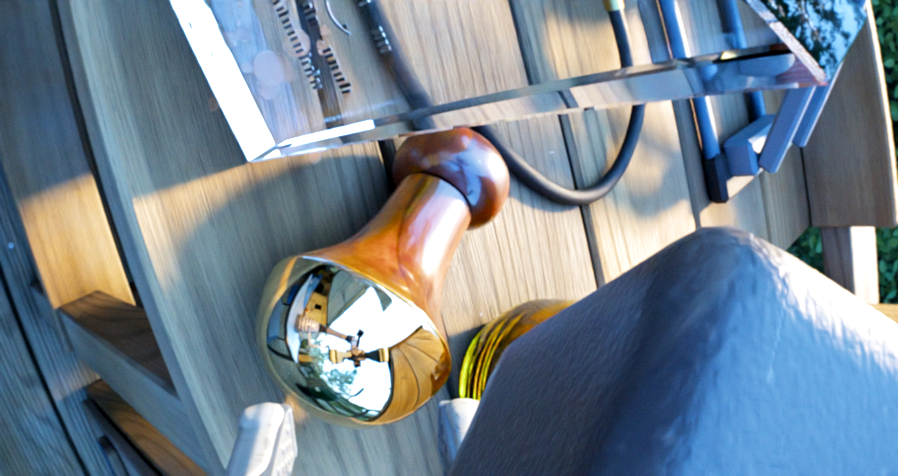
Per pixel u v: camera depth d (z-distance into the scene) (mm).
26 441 895
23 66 632
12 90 625
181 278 234
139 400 444
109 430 774
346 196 278
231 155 246
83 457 957
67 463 938
